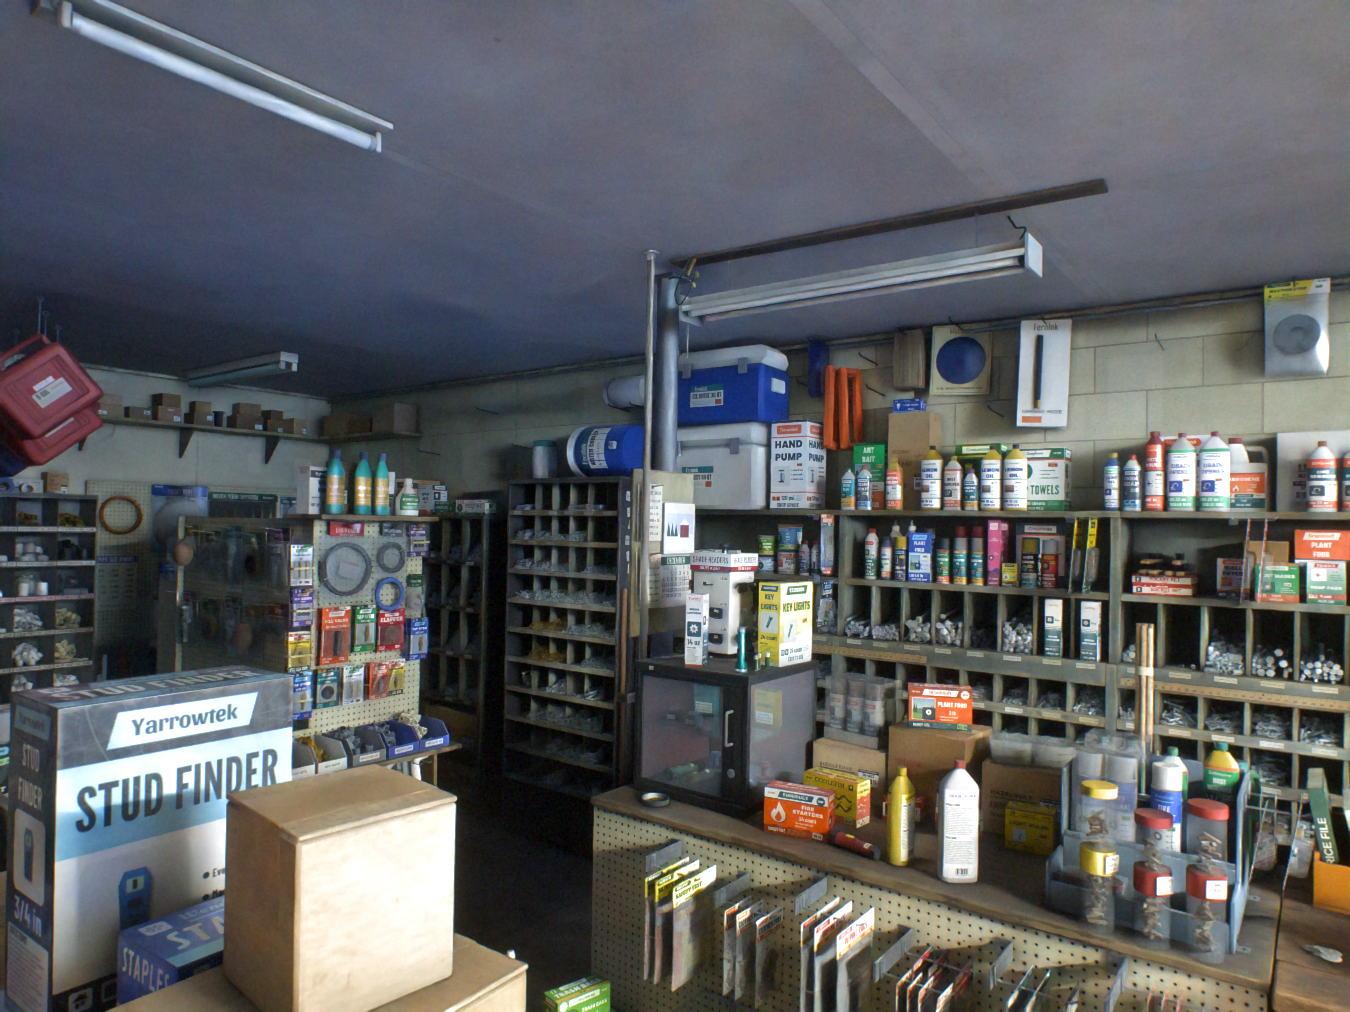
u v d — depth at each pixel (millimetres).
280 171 2430
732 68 1840
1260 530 3303
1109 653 3368
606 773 4767
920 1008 1895
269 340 4757
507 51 1789
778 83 1899
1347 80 1821
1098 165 2285
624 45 1759
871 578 3995
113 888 525
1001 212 2641
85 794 513
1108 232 2793
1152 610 3520
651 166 2356
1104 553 3635
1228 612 3360
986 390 3992
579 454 4843
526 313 4044
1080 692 3514
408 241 3027
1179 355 3534
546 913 4046
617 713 4604
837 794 2587
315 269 3385
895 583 3908
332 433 6534
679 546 3368
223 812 581
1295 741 2963
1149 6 1586
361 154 2309
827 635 4057
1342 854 2202
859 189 2487
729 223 2789
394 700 3905
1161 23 1638
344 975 406
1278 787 2985
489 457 5779
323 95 1976
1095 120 2035
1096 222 2706
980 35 1695
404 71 1876
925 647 3765
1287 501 3142
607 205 2652
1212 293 3454
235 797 441
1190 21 1628
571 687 4950
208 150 2295
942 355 4072
